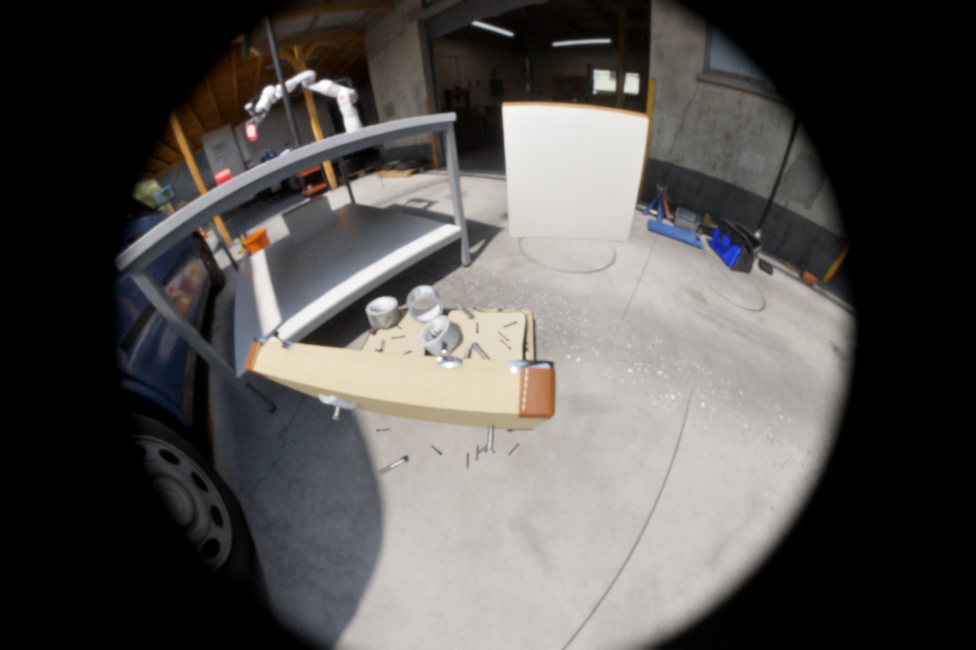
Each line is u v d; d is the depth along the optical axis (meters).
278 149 4.054
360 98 5.142
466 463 0.598
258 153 3.715
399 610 0.308
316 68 3.446
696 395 0.632
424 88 2.648
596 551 0.389
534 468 0.572
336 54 3.287
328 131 4.741
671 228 1.464
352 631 0.248
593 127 0.947
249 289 0.975
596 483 0.516
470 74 4.240
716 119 1.070
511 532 0.456
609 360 0.790
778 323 0.765
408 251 0.982
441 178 2.930
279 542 0.386
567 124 0.961
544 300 1.038
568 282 1.114
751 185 1.157
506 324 0.729
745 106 0.835
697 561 0.293
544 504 0.499
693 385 0.661
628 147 0.980
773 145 0.841
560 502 0.497
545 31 3.840
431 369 0.297
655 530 0.389
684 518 0.386
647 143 1.621
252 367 0.326
